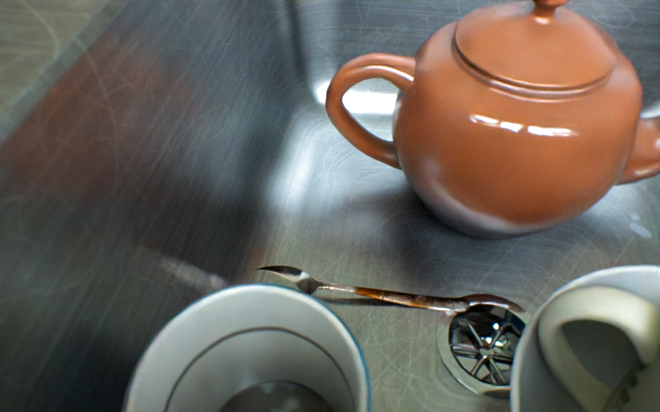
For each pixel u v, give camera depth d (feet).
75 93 0.492
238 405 0.790
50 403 0.491
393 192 1.103
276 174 1.114
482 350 0.899
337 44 1.205
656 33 1.051
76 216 0.508
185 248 0.761
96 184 0.536
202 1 0.754
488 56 0.776
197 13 0.740
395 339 0.877
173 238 0.720
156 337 0.561
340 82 0.917
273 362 0.754
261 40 1.040
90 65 0.511
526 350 0.666
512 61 0.758
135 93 0.596
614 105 0.762
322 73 1.251
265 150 1.091
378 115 1.256
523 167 0.769
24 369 0.453
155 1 0.624
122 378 0.615
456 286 0.945
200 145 0.786
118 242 0.584
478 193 0.821
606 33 0.816
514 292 0.933
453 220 0.940
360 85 1.261
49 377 0.486
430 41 0.902
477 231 0.944
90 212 0.529
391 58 0.888
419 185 0.918
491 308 0.920
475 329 0.947
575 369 0.686
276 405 0.788
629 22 1.045
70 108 0.487
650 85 1.134
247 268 0.952
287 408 0.785
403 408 0.799
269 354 0.732
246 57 0.960
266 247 0.992
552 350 0.664
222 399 0.770
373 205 1.080
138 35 0.592
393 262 0.983
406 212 1.066
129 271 0.612
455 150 0.808
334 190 1.110
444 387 0.820
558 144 0.744
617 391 0.636
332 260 0.987
